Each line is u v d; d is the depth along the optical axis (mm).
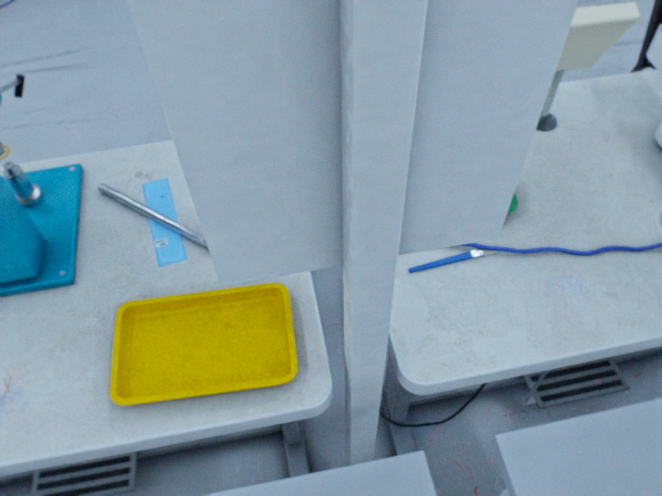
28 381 877
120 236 1034
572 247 1000
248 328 917
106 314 943
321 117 507
